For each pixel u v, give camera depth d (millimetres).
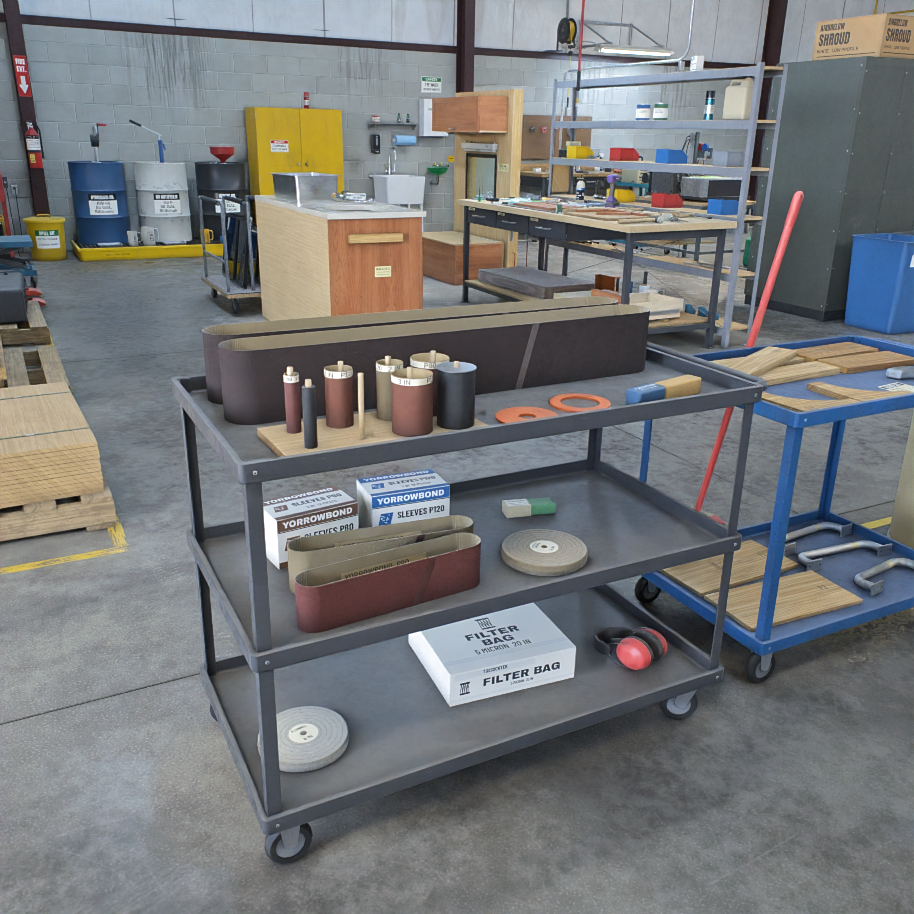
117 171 9881
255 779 1864
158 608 2761
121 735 2187
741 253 11371
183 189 10250
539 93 12572
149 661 2488
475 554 1874
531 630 2267
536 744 2177
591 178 12508
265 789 1706
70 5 9833
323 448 1583
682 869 1819
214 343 1841
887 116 6859
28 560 3053
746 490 3763
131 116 10284
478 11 11957
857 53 6866
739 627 2406
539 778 2063
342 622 1743
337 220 4858
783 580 2711
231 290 7128
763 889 1777
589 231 6387
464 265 7706
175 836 1881
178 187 10183
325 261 4943
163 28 10154
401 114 11744
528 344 2012
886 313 6769
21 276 6495
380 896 1742
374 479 2161
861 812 1984
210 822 1919
